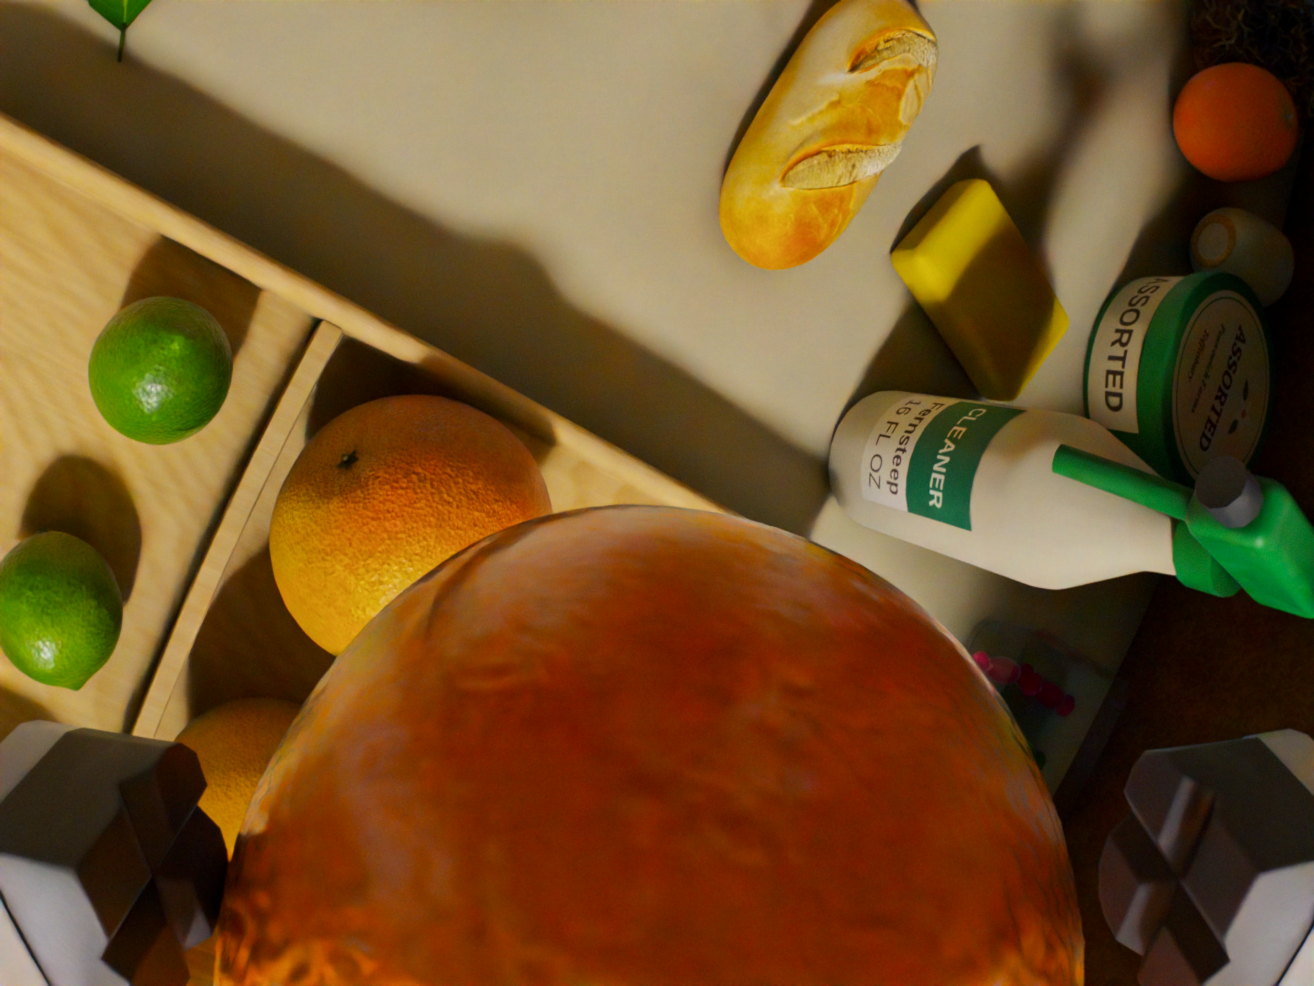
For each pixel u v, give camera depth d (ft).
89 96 0.848
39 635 0.779
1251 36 1.580
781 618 0.194
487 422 0.898
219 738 0.828
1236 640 1.514
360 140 0.990
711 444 1.245
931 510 1.101
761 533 0.238
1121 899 0.194
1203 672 1.549
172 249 0.908
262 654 1.027
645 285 1.167
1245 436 1.484
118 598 0.875
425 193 1.033
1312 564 0.692
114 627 0.858
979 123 1.345
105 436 0.912
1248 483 0.637
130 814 0.170
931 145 1.312
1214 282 1.372
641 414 1.196
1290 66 1.643
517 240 1.089
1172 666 1.619
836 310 1.290
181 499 0.960
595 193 1.117
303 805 0.174
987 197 1.268
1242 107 1.340
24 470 0.876
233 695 1.020
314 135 0.967
